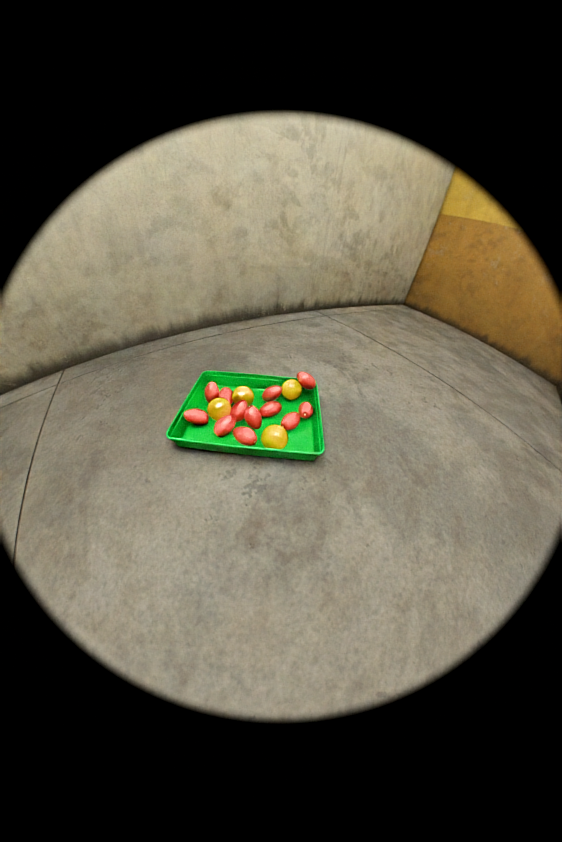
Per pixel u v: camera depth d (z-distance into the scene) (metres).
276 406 0.570
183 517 0.374
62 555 0.273
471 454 0.543
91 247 0.520
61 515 0.326
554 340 1.053
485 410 0.732
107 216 0.485
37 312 0.526
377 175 0.870
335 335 1.107
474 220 1.167
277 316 1.269
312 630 0.254
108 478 0.408
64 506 0.341
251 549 0.345
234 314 1.115
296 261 1.081
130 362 0.776
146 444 0.491
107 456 0.450
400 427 0.609
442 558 0.332
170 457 0.472
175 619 0.247
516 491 0.442
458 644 0.217
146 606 0.252
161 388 0.660
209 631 0.242
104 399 0.600
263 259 0.968
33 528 0.290
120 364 0.762
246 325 1.116
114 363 0.769
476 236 1.225
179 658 0.207
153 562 0.305
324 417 0.615
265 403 0.579
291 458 0.490
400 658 0.216
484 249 1.227
